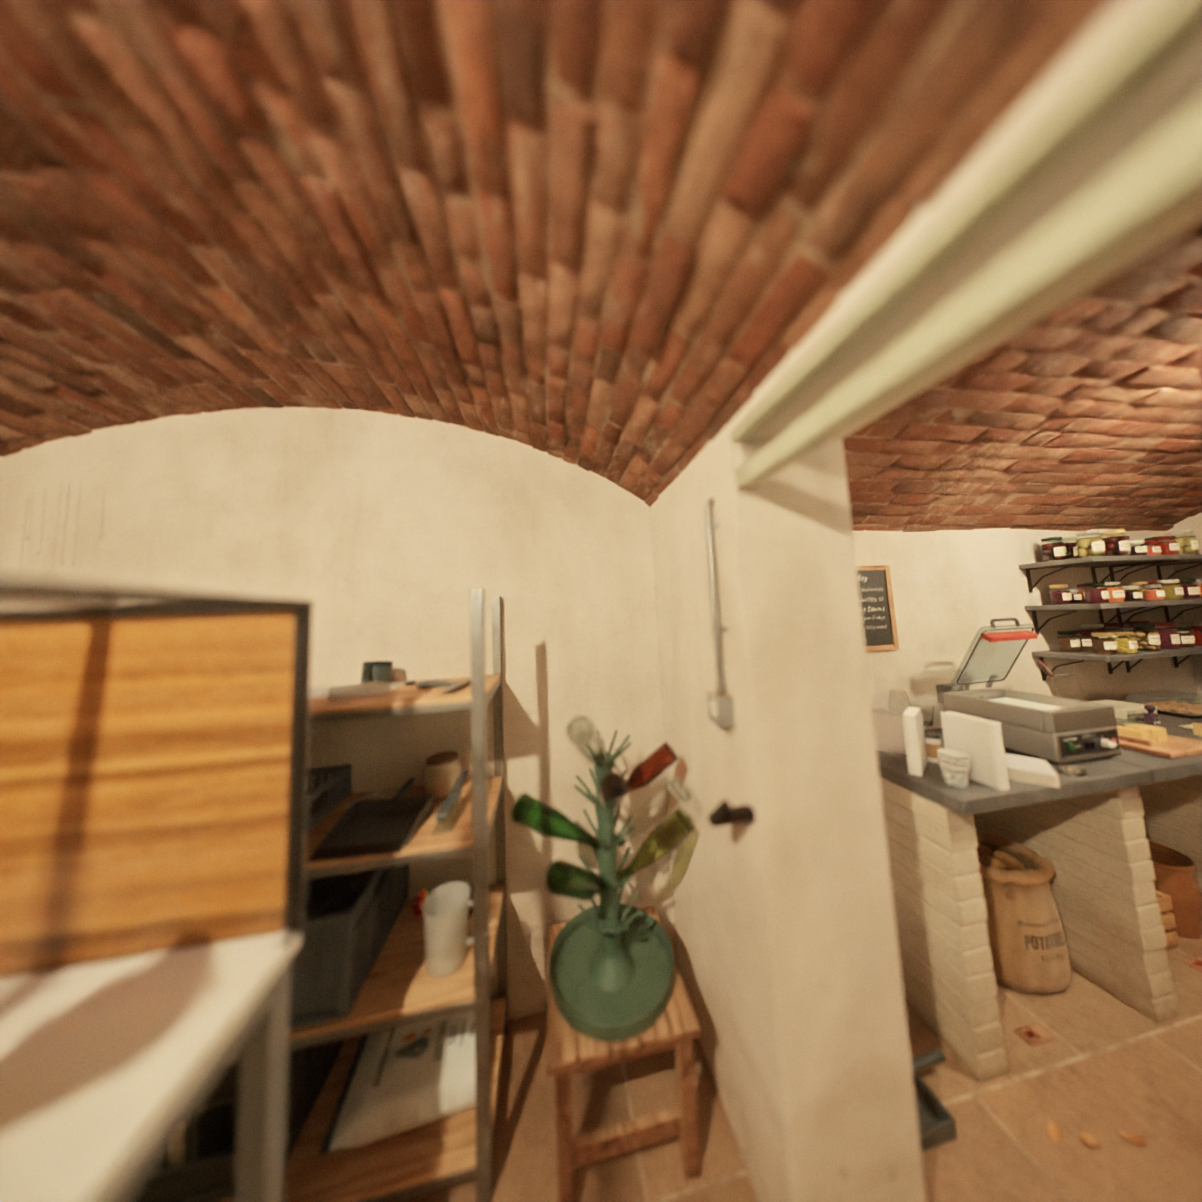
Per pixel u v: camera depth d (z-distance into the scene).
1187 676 2.076
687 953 1.319
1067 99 0.325
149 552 1.278
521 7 0.431
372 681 1.222
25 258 0.801
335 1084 1.085
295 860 0.693
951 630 1.829
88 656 0.688
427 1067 1.034
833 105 0.411
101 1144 0.415
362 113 0.563
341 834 1.039
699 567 1.116
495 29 0.456
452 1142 0.953
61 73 0.555
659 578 1.513
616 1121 1.048
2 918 0.631
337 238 0.768
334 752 1.314
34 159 0.654
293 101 0.563
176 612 0.701
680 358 0.820
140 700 0.694
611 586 1.551
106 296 0.907
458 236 0.729
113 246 0.798
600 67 0.458
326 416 1.423
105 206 0.725
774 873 0.819
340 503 1.400
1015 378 1.088
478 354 1.062
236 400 1.318
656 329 0.772
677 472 1.251
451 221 0.703
